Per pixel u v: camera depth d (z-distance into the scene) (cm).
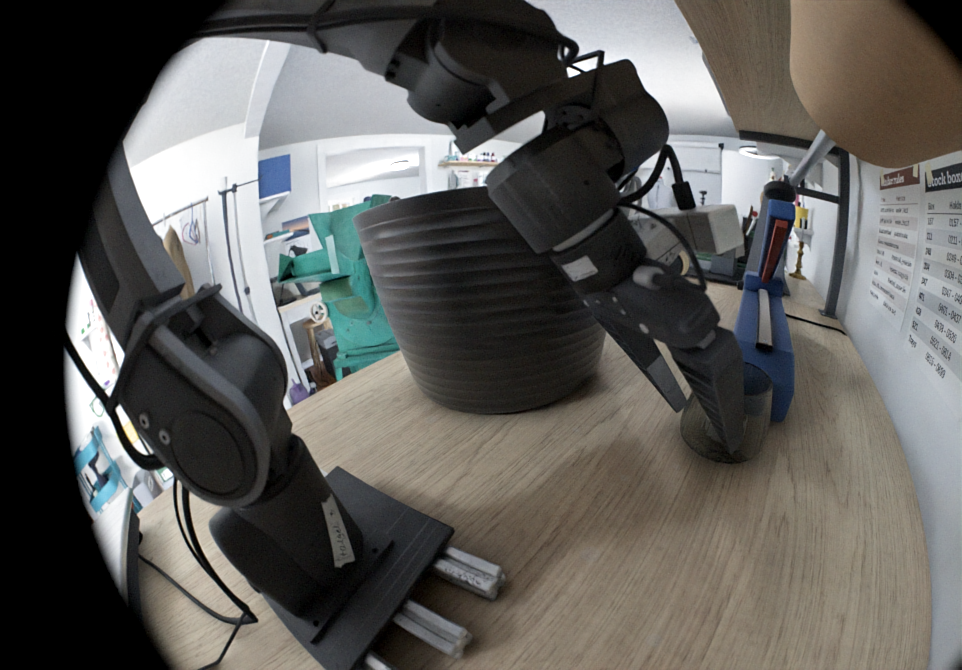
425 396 37.9
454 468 27.1
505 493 24.7
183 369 5.2
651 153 16.5
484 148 351.7
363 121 181.8
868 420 28.0
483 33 7.5
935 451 16.2
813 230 110.6
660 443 29.5
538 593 16.8
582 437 30.9
